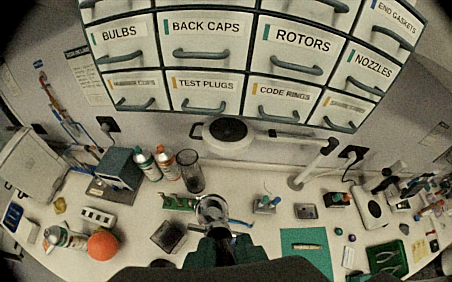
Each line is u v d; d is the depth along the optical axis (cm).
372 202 53.3
